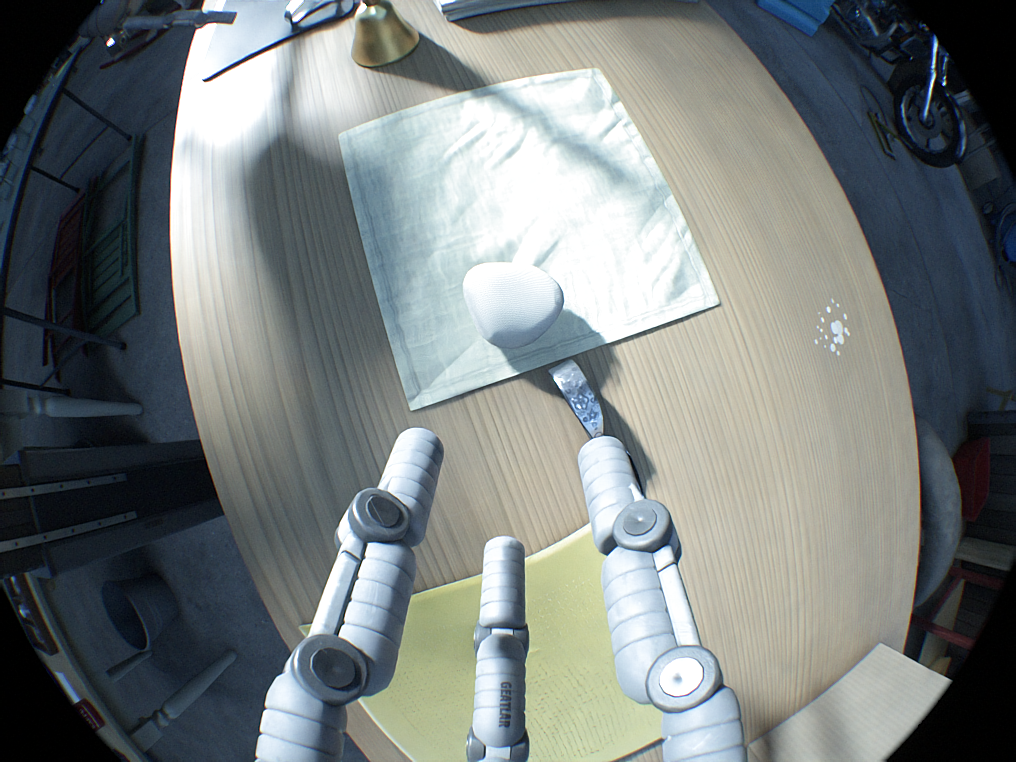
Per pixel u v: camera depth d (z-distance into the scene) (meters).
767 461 0.265
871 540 0.260
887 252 1.212
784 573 0.258
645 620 0.072
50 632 0.315
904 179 1.258
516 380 0.268
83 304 1.100
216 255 0.273
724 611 0.256
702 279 0.274
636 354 0.270
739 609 0.256
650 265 0.273
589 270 0.272
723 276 0.275
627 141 0.282
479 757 0.084
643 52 0.293
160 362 1.138
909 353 1.178
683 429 0.266
